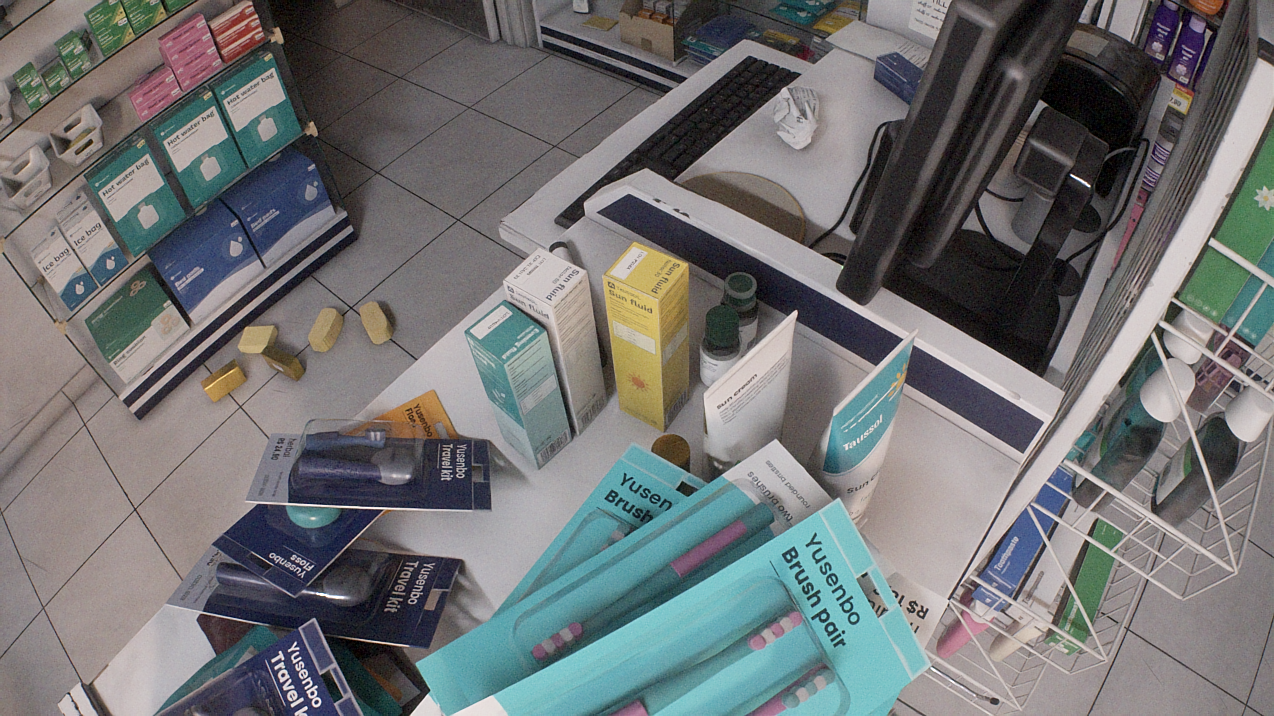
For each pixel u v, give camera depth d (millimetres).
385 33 2938
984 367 525
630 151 1013
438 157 2383
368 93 2659
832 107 897
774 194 787
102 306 1765
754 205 778
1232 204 361
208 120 1590
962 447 561
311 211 1997
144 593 1538
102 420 1846
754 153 848
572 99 2523
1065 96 741
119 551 1604
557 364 518
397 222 2213
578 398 555
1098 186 779
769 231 613
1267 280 343
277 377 1899
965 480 544
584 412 574
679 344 529
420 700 469
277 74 1672
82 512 1670
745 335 598
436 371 630
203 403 1862
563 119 2456
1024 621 806
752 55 1147
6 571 1557
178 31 1394
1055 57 454
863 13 2000
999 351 635
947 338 541
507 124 2461
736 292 567
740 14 2458
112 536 1629
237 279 1912
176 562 1589
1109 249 663
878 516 533
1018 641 802
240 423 1819
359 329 1977
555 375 515
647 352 514
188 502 1686
